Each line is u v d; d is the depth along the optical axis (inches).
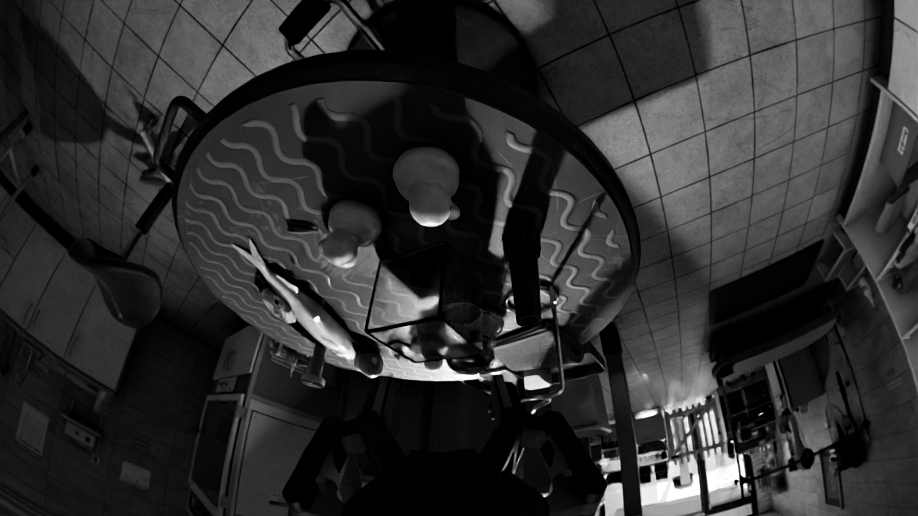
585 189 9.22
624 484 47.41
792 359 85.70
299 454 57.37
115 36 17.08
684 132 31.59
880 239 28.59
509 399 6.79
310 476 4.21
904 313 20.54
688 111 29.36
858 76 17.47
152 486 56.50
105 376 48.72
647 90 28.29
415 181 7.81
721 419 138.53
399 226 10.66
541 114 7.58
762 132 29.24
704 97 27.59
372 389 7.25
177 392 81.86
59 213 39.10
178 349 88.45
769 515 109.31
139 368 71.48
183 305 72.63
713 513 145.69
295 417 60.90
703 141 32.10
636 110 30.34
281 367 63.07
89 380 43.08
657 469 143.45
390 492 4.19
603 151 35.02
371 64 6.53
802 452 59.11
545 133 7.87
